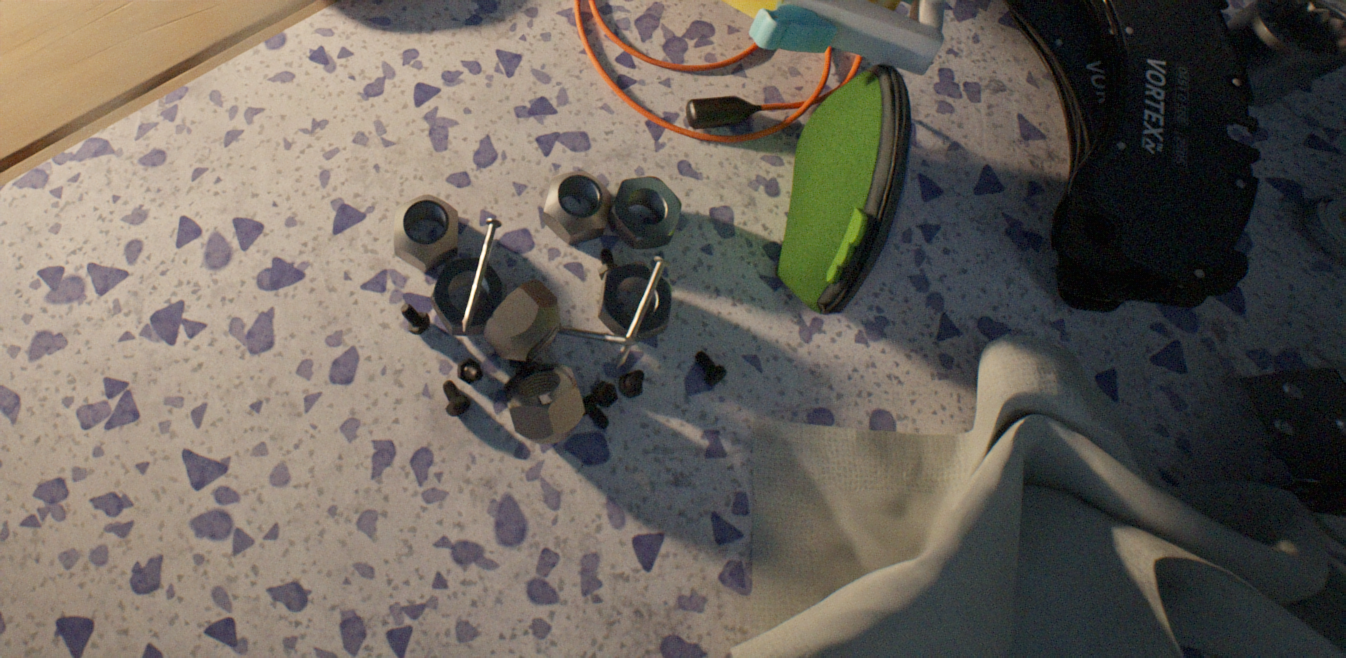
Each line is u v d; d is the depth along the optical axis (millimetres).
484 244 417
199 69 496
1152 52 455
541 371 393
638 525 373
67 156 462
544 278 432
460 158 467
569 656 343
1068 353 369
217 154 465
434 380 405
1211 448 390
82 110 480
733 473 385
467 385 404
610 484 382
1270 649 326
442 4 522
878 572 322
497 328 388
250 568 359
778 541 367
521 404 373
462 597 356
